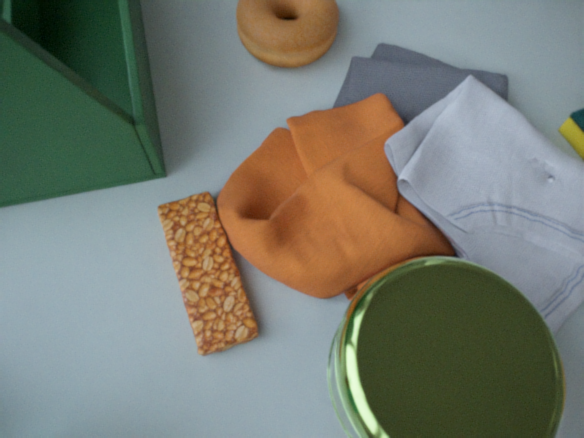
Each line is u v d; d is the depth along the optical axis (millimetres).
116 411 333
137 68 358
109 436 327
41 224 386
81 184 386
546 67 466
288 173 402
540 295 368
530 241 384
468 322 292
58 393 337
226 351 351
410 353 284
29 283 367
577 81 461
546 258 380
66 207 393
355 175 376
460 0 498
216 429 331
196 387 341
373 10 489
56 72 278
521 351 286
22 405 333
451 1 497
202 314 347
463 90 419
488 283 302
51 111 305
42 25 458
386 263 344
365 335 287
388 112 412
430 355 283
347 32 476
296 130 405
